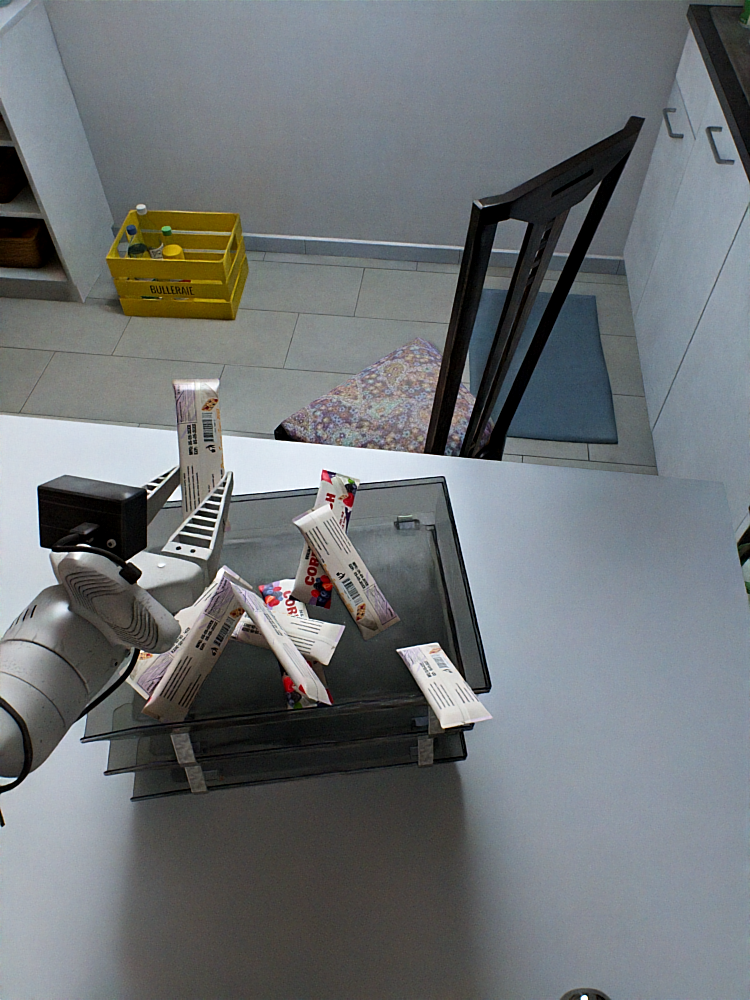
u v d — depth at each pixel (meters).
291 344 2.525
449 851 0.801
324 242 2.804
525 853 0.799
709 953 0.741
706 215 1.813
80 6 2.259
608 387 2.377
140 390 2.387
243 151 2.566
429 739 0.784
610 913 0.763
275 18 2.222
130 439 1.181
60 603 0.484
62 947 0.746
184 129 2.528
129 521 0.494
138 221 2.648
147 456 1.159
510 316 1.211
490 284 2.732
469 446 1.539
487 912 0.764
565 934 0.752
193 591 0.551
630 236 2.586
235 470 1.140
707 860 0.794
